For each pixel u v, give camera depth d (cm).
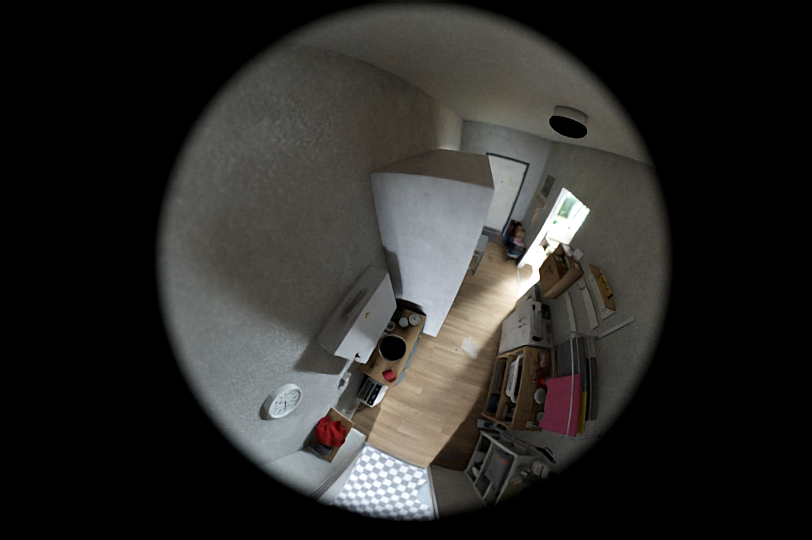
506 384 120.4
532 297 178.0
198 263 13.5
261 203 27.2
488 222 378.3
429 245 83.9
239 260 24.6
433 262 92.6
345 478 49.4
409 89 60.8
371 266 92.0
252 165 20.8
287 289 42.4
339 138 42.2
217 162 12.2
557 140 142.8
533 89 34.7
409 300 148.2
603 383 34.2
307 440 49.9
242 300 26.4
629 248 45.5
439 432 113.6
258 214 27.3
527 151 215.6
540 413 68.8
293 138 27.6
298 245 43.5
